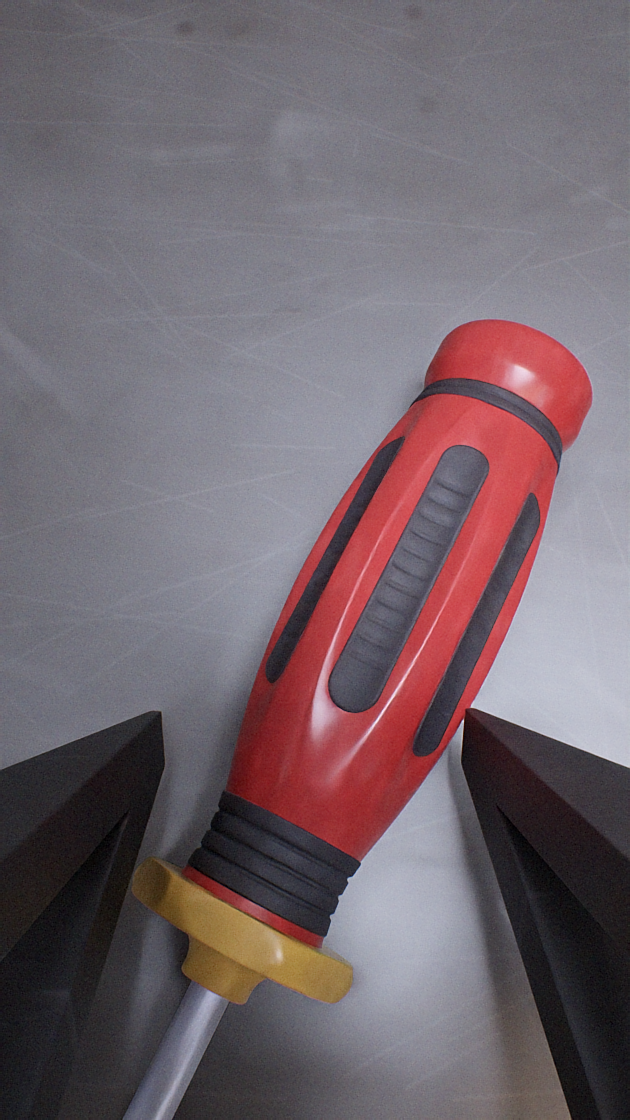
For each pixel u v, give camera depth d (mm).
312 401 180
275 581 168
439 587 135
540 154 199
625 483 174
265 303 187
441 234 192
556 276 189
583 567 169
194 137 201
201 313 187
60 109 204
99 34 210
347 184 197
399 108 203
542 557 169
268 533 171
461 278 189
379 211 194
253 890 126
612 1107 96
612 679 162
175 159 199
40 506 173
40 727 160
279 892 126
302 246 192
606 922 91
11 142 201
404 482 141
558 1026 106
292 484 174
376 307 187
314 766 129
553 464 152
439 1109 141
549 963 108
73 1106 142
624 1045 101
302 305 187
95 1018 146
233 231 193
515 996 146
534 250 191
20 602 167
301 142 200
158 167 198
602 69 206
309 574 148
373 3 213
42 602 167
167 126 202
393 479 142
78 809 106
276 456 176
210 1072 143
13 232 193
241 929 120
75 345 185
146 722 135
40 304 188
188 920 120
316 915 129
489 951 148
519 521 145
